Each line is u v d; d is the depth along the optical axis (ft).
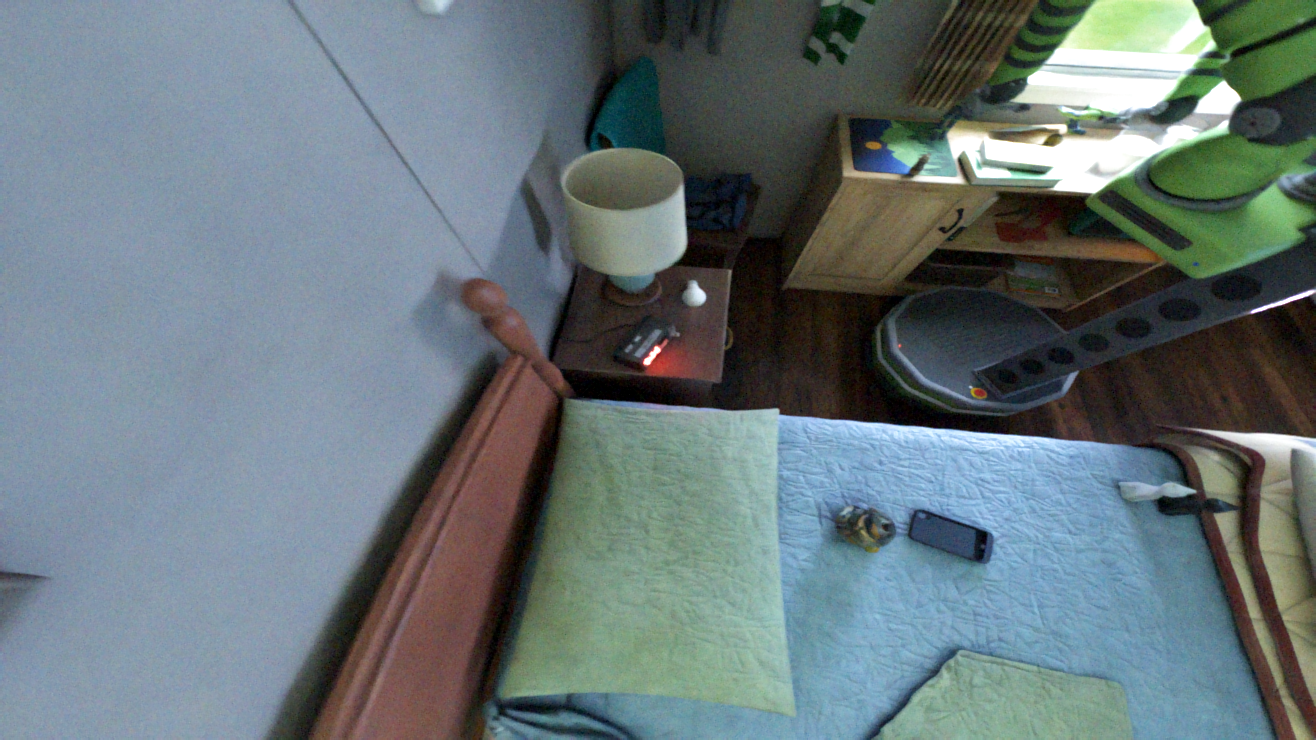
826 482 3.052
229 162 0.983
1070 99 4.290
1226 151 2.132
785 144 5.150
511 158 2.390
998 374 4.489
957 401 4.624
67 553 0.808
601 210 2.437
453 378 2.122
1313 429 5.311
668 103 4.781
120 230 0.814
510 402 2.253
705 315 3.727
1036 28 2.494
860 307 6.190
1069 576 2.768
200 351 0.982
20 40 0.666
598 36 3.672
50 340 0.745
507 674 2.511
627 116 3.891
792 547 2.847
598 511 2.560
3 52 0.652
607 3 3.791
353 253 1.380
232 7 0.942
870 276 5.825
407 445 1.826
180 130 0.883
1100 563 2.810
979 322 5.071
